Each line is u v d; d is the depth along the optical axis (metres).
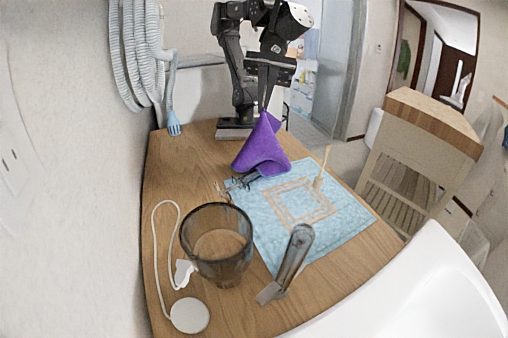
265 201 0.373
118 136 0.318
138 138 0.485
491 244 0.526
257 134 0.388
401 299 0.162
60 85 0.124
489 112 0.704
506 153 0.591
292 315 0.202
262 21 0.351
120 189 0.280
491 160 0.786
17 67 0.053
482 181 0.910
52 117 0.113
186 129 0.641
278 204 0.366
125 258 0.217
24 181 0.065
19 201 0.058
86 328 0.075
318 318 0.167
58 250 0.091
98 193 0.197
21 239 0.053
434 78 2.665
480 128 0.851
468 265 0.155
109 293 0.139
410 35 2.131
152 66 0.428
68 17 0.109
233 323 0.194
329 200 0.372
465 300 0.127
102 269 0.148
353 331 0.145
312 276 0.249
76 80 0.159
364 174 1.132
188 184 0.416
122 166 0.315
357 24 1.406
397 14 1.317
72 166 0.146
